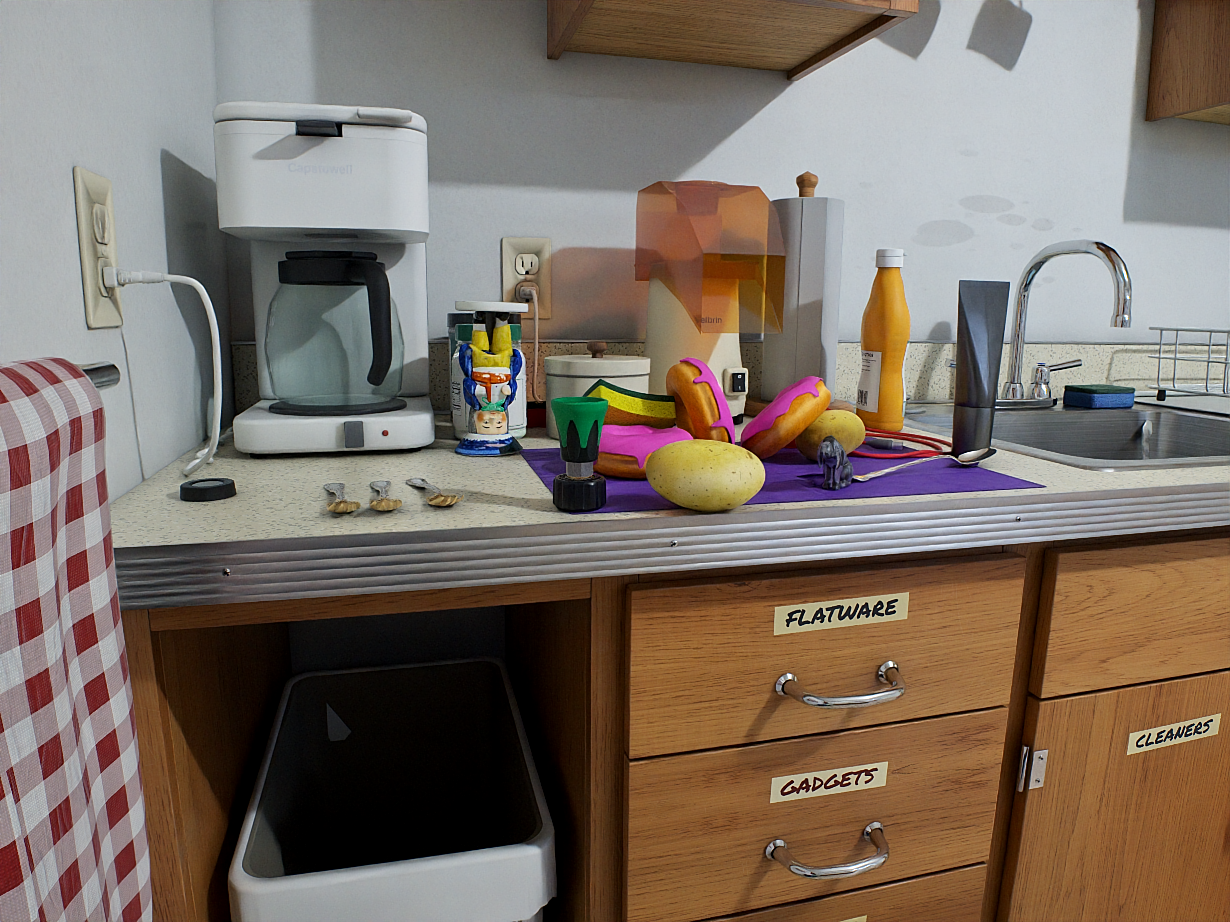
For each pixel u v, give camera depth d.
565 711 0.748
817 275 1.068
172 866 0.576
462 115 1.081
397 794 1.051
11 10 0.454
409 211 0.770
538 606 0.885
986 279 1.332
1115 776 0.777
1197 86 1.253
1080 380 1.392
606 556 0.565
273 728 0.870
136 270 0.679
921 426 1.020
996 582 0.693
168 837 0.571
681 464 0.571
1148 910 0.830
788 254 1.078
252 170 0.724
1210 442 1.174
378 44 1.038
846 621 0.660
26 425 0.301
